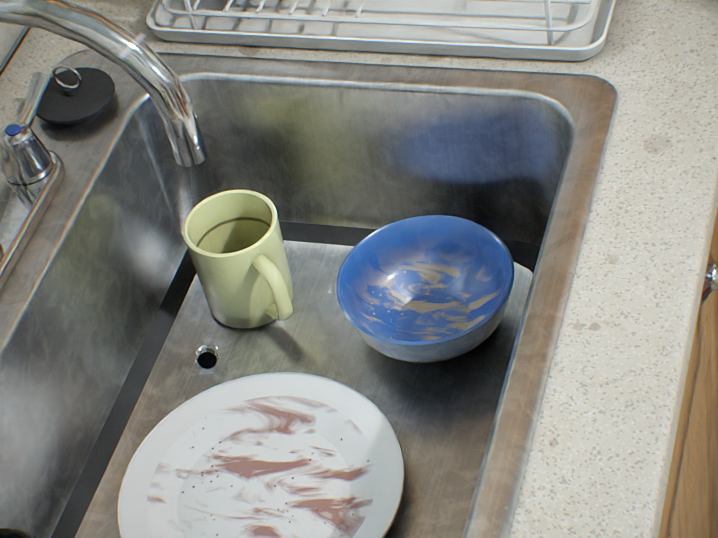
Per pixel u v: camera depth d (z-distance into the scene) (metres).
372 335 1.348
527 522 1.065
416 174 1.445
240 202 1.449
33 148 1.333
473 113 1.381
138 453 1.355
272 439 1.357
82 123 1.415
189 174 1.498
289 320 1.456
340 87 1.404
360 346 1.422
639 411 1.113
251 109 1.447
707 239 1.230
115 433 1.386
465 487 1.299
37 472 1.298
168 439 1.362
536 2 1.399
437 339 1.332
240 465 1.344
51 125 1.420
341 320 1.446
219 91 1.444
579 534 1.053
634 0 1.420
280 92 1.425
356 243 1.501
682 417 1.327
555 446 1.104
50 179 1.347
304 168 1.477
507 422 1.119
